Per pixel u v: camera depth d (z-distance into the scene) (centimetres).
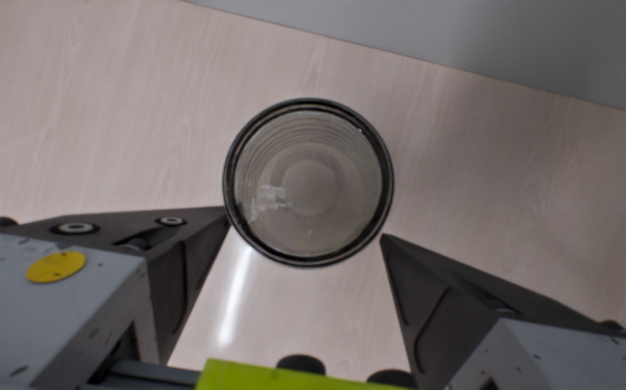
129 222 6.5
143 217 7.1
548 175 19.5
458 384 5.4
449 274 7.1
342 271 21.0
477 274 7.6
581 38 14.2
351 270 20.9
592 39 14.1
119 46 23.1
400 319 8.2
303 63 21.4
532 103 19.7
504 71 18.8
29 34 24.0
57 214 23.5
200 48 22.3
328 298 21.1
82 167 23.3
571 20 13.4
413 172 20.5
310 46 21.4
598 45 14.4
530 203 19.6
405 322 8.0
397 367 20.5
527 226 19.6
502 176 19.8
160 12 22.7
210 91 22.2
